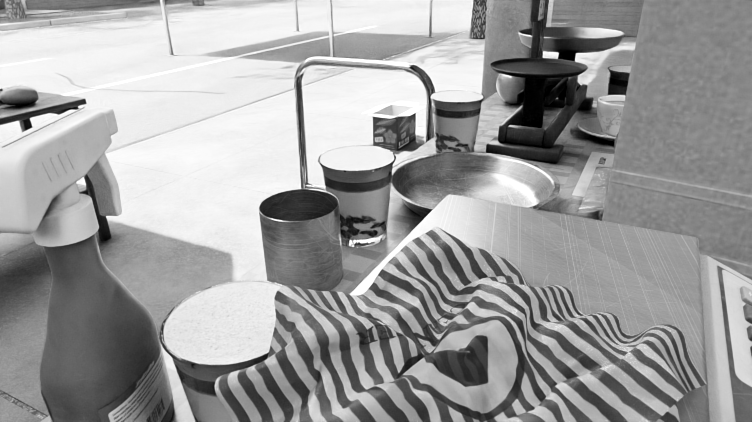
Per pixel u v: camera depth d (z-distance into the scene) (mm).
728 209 478
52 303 308
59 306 306
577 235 431
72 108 2100
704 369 288
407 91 4970
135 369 336
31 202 264
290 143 3580
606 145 948
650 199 516
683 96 471
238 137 3730
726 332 339
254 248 2253
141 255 2217
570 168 847
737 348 328
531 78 886
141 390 343
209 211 2605
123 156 3399
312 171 3084
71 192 294
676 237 425
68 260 300
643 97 491
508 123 911
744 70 438
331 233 519
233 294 360
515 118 945
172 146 3570
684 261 391
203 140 3681
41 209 271
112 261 2176
